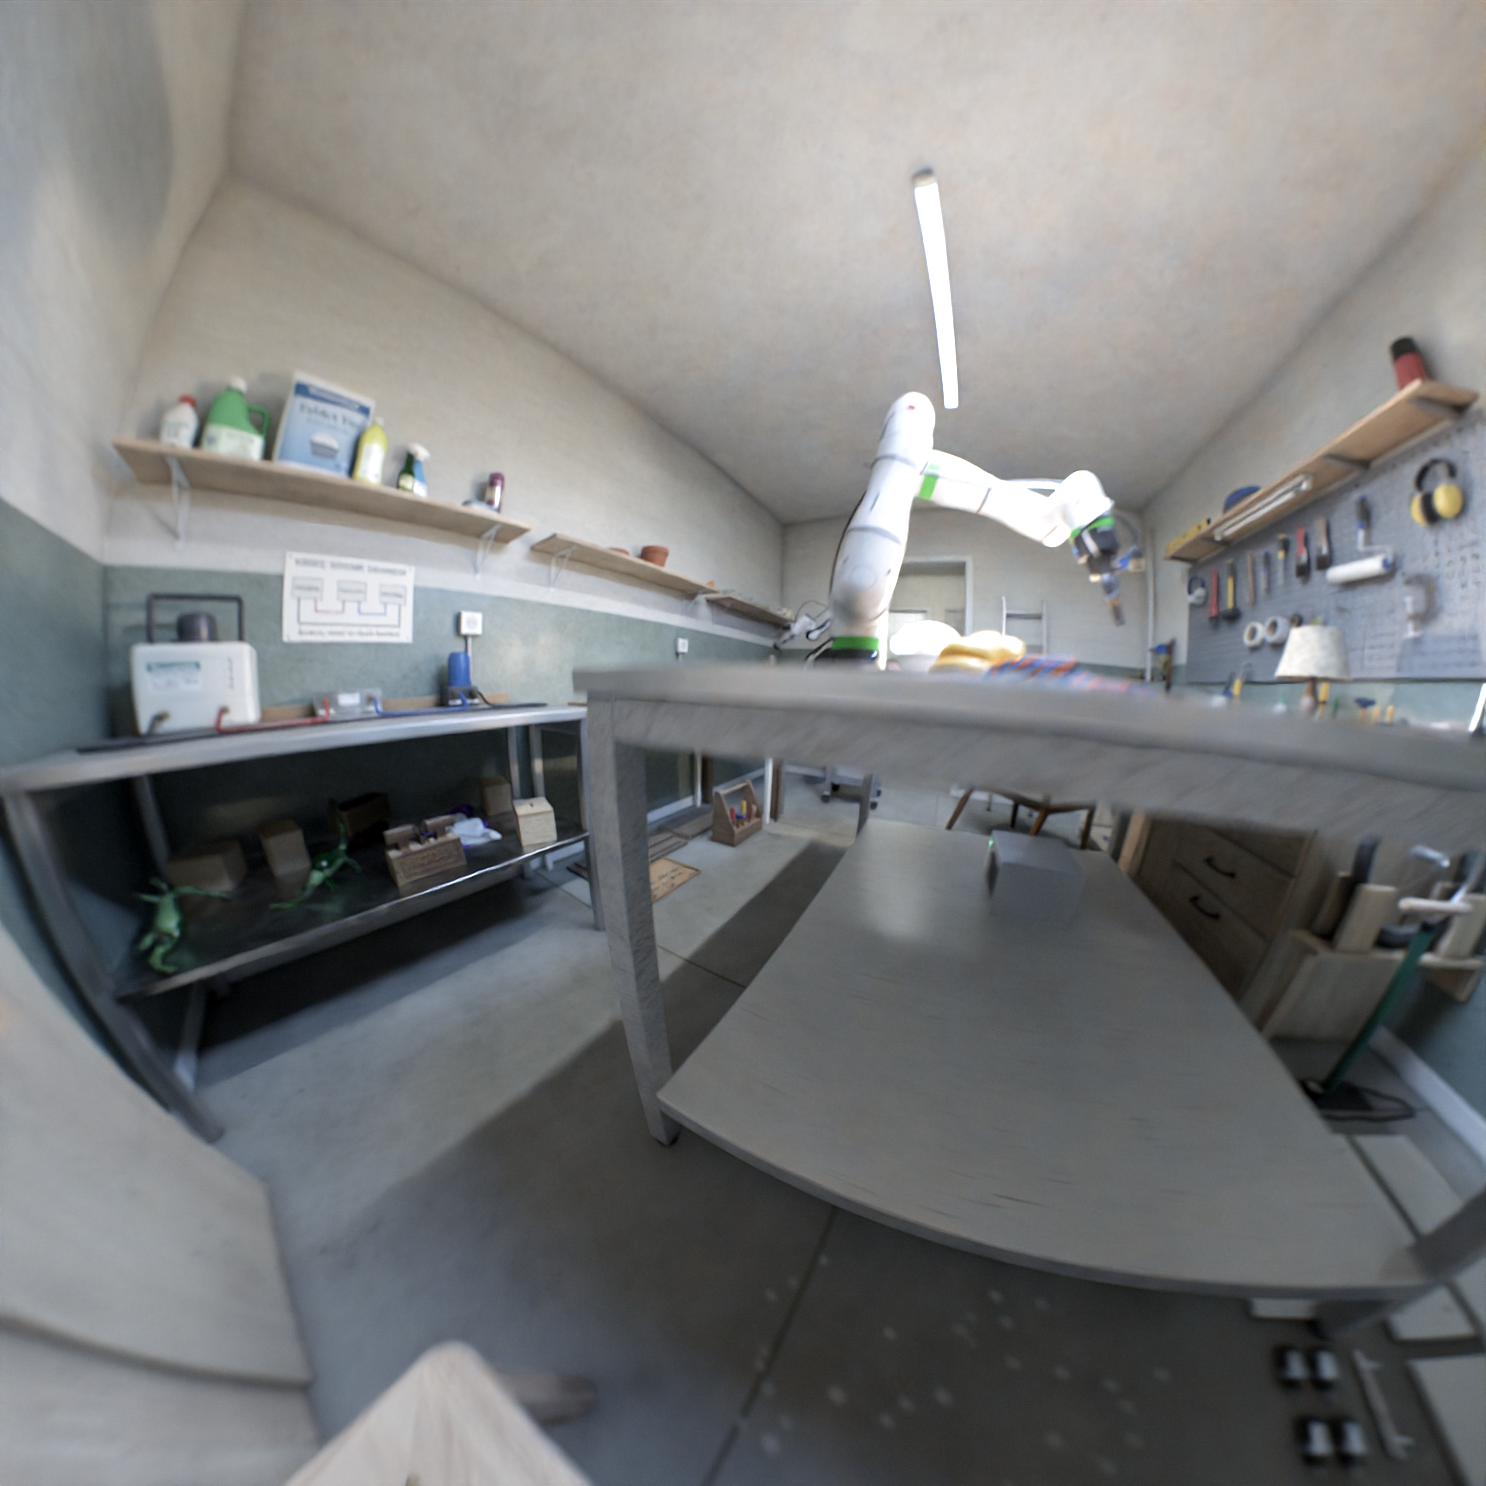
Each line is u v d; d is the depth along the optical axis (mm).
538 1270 240
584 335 1077
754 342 1199
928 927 910
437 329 711
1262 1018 384
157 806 350
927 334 1033
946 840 1503
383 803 873
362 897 575
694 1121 416
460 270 617
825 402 1602
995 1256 201
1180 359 669
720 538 2530
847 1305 229
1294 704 736
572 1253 278
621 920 392
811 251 730
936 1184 293
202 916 331
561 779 1662
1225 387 659
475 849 897
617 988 429
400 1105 425
